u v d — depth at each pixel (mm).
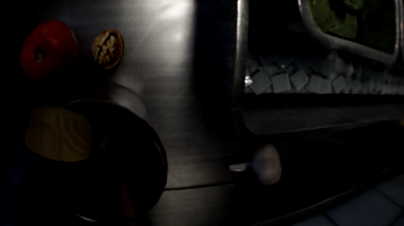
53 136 72
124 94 189
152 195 163
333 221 244
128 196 155
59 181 150
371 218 228
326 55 262
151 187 172
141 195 174
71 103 125
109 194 183
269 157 261
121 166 182
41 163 129
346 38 200
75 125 83
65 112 89
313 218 258
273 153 265
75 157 81
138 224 127
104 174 208
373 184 312
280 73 249
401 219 198
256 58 236
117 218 156
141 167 209
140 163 216
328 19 183
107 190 187
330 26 181
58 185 146
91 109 228
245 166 287
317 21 183
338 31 185
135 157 233
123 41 204
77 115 95
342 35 191
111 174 212
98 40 188
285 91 258
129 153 247
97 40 189
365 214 240
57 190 141
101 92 170
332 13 185
